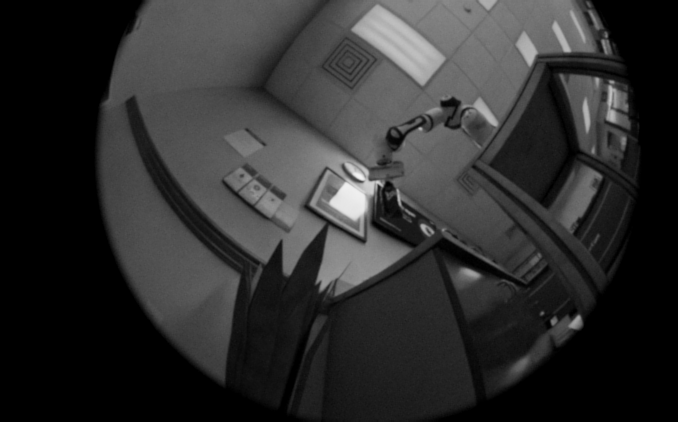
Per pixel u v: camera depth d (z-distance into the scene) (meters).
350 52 1.806
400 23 1.670
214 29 0.620
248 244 0.512
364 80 1.919
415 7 1.581
